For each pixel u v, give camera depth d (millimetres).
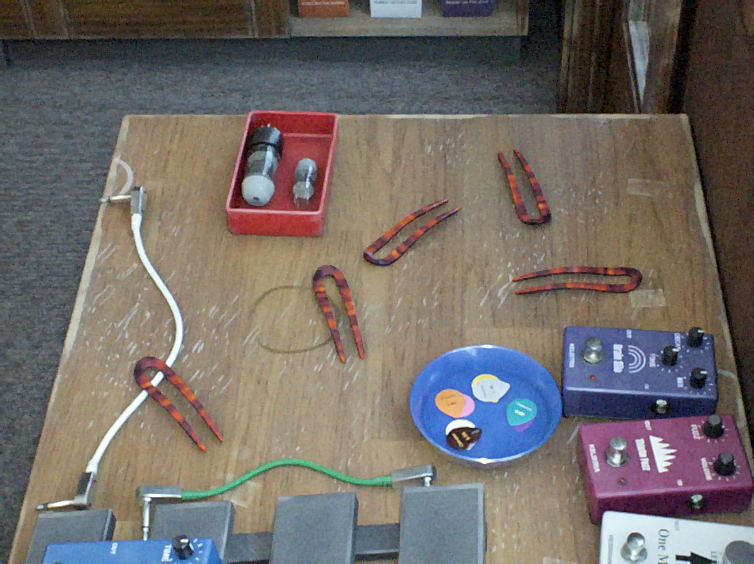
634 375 1073
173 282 1211
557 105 2622
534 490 1046
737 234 1136
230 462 1073
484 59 2747
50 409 1115
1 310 2313
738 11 1127
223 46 2748
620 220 1250
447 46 2729
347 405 1109
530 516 1029
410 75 2728
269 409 1108
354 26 2660
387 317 1175
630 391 1063
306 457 1074
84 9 2642
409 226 1252
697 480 1002
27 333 2275
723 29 1197
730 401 1100
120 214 1275
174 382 1120
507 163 1298
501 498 1042
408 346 1151
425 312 1177
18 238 2435
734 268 1148
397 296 1192
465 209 1266
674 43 1359
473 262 1218
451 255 1225
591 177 1291
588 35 2482
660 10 1376
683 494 999
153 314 1185
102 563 917
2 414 2157
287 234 1244
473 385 1112
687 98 1373
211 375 1135
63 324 2287
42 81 2751
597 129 1340
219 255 1233
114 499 1051
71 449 1086
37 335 2271
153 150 1337
